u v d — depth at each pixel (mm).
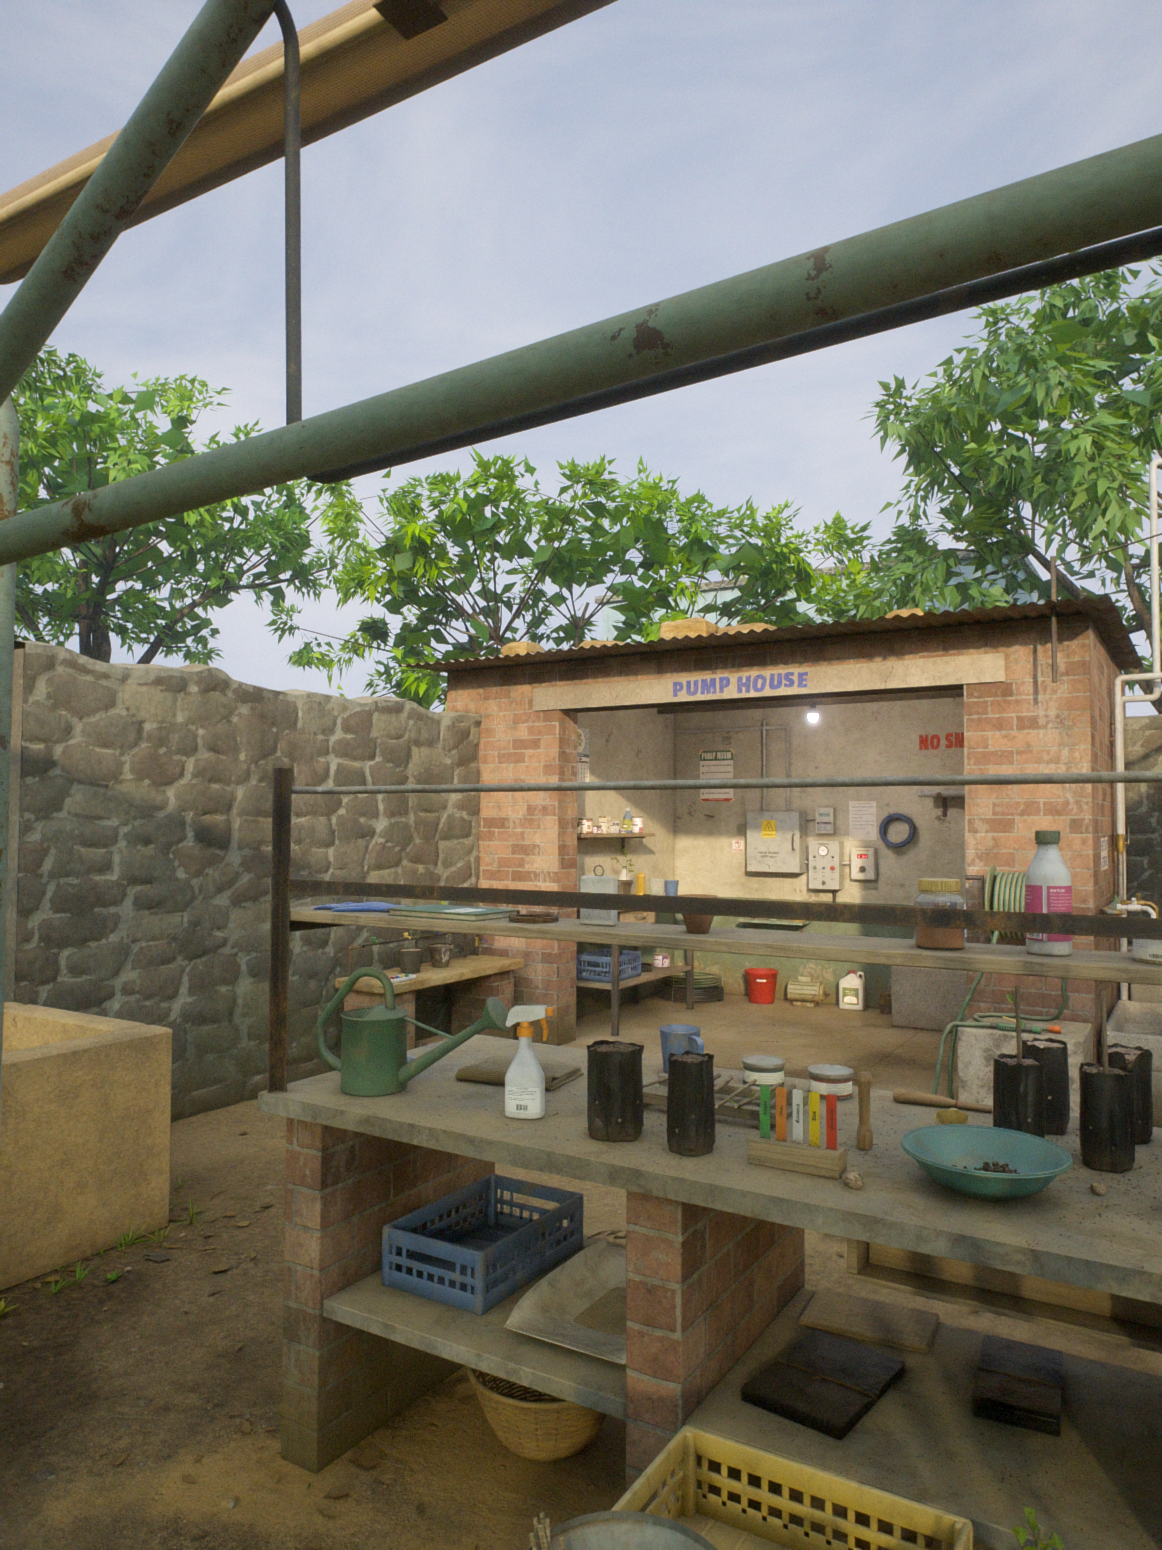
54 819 4295
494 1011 2193
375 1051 2248
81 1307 2971
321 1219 2239
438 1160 2582
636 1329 1831
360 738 5862
